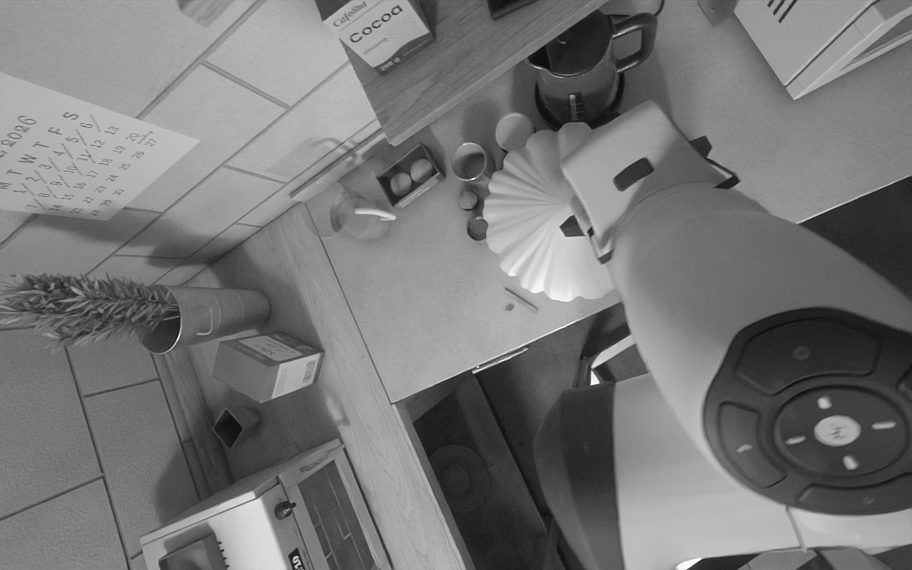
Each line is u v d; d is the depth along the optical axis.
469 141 0.988
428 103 0.573
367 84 0.608
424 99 0.575
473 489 1.730
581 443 0.228
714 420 0.143
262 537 0.838
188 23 0.563
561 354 1.777
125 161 0.740
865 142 0.728
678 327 0.158
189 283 1.330
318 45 0.693
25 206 0.740
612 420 0.228
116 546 0.977
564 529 0.233
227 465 1.268
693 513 0.200
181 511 1.121
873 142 0.724
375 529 1.068
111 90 0.606
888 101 0.718
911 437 0.125
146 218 0.929
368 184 1.088
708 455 0.149
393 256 1.062
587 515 0.217
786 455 0.137
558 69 0.702
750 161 0.785
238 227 1.156
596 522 0.215
